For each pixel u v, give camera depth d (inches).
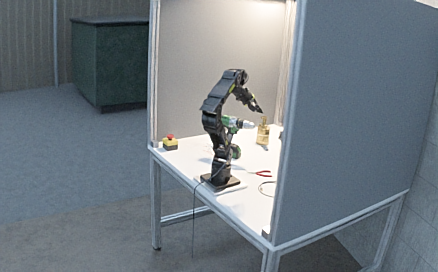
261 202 66.53
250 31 92.32
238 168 79.03
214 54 89.19
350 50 48.27
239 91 67.70
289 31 97.30
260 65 98.13
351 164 58.00
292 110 46.70
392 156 65.32
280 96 103.99
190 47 84.93
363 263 95.77
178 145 88.59
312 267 95.98
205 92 91.87
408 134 66.26
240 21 89.58
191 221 113.28
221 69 91.91
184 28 82.20
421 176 74.45
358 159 58.69
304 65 44.46
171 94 86.88
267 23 94.24
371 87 53.94
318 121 49.61
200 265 94.55
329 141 52.54
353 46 48.34
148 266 92.39
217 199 66.52
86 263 90.62
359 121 55.12
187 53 85.10
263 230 56.19
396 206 77.08
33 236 97.94
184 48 84.18
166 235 105.58
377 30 50.17
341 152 55.21
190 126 93.13
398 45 54.53
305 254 101.19
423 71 62.01
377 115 57.52
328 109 49.91
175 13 79.54
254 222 60.41
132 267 91.37
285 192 51.07
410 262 77.72
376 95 55.44
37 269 85.64
